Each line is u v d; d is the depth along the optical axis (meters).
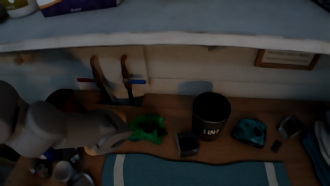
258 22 0.225
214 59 0.601
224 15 0.244
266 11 0.253
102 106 0.738
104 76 0.704
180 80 0.695
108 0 0.290
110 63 0.649
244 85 0.667
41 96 0.923
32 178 0.524
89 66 0.674
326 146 0.420
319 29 0.208
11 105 0.194
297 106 0.651
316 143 0.479
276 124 0.606
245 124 0.586
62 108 0.514
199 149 0.574
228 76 0.647
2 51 0.277
